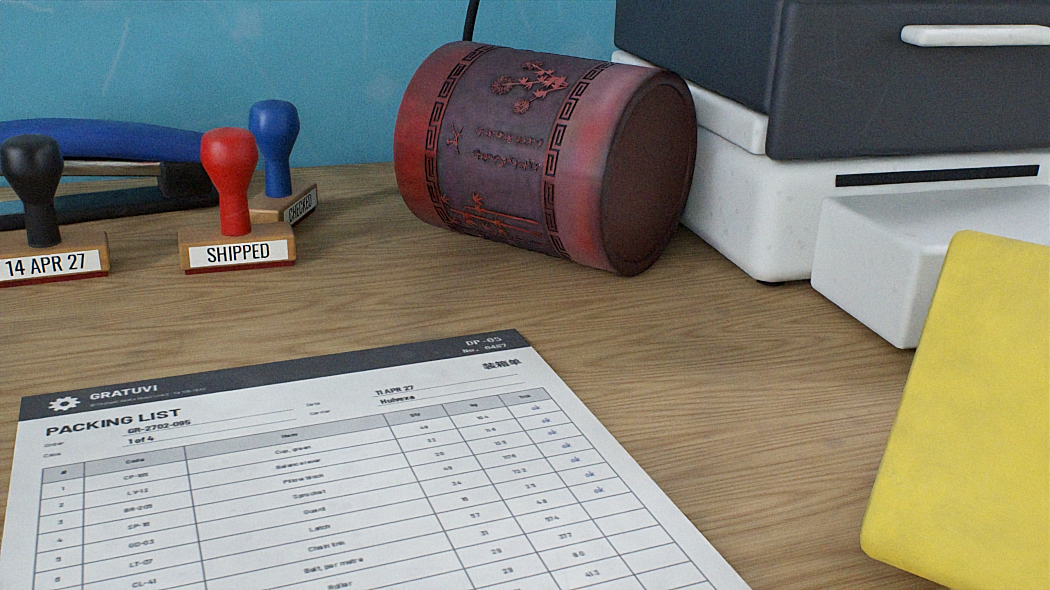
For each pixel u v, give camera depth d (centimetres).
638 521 32.7
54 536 31.0
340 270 53.1
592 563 30.6
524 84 51.0
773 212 49.7
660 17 59.6
